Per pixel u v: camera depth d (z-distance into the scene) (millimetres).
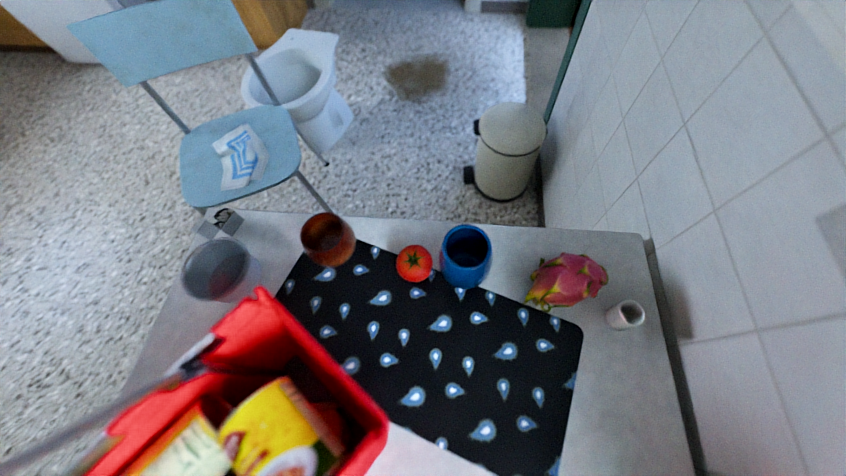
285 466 282
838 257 276
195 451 314
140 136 1703
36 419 1116
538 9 1955
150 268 1362
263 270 558
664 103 564
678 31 537
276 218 604
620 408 453
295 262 563
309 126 1494
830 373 293
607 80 803
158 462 308
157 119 1757
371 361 485
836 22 301
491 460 427
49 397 1146
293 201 1500
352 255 564
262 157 1042
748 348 376
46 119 1774
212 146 1077
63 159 1642
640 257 555
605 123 801
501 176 1298
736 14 420
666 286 531
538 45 1979
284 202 1498
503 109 1225
